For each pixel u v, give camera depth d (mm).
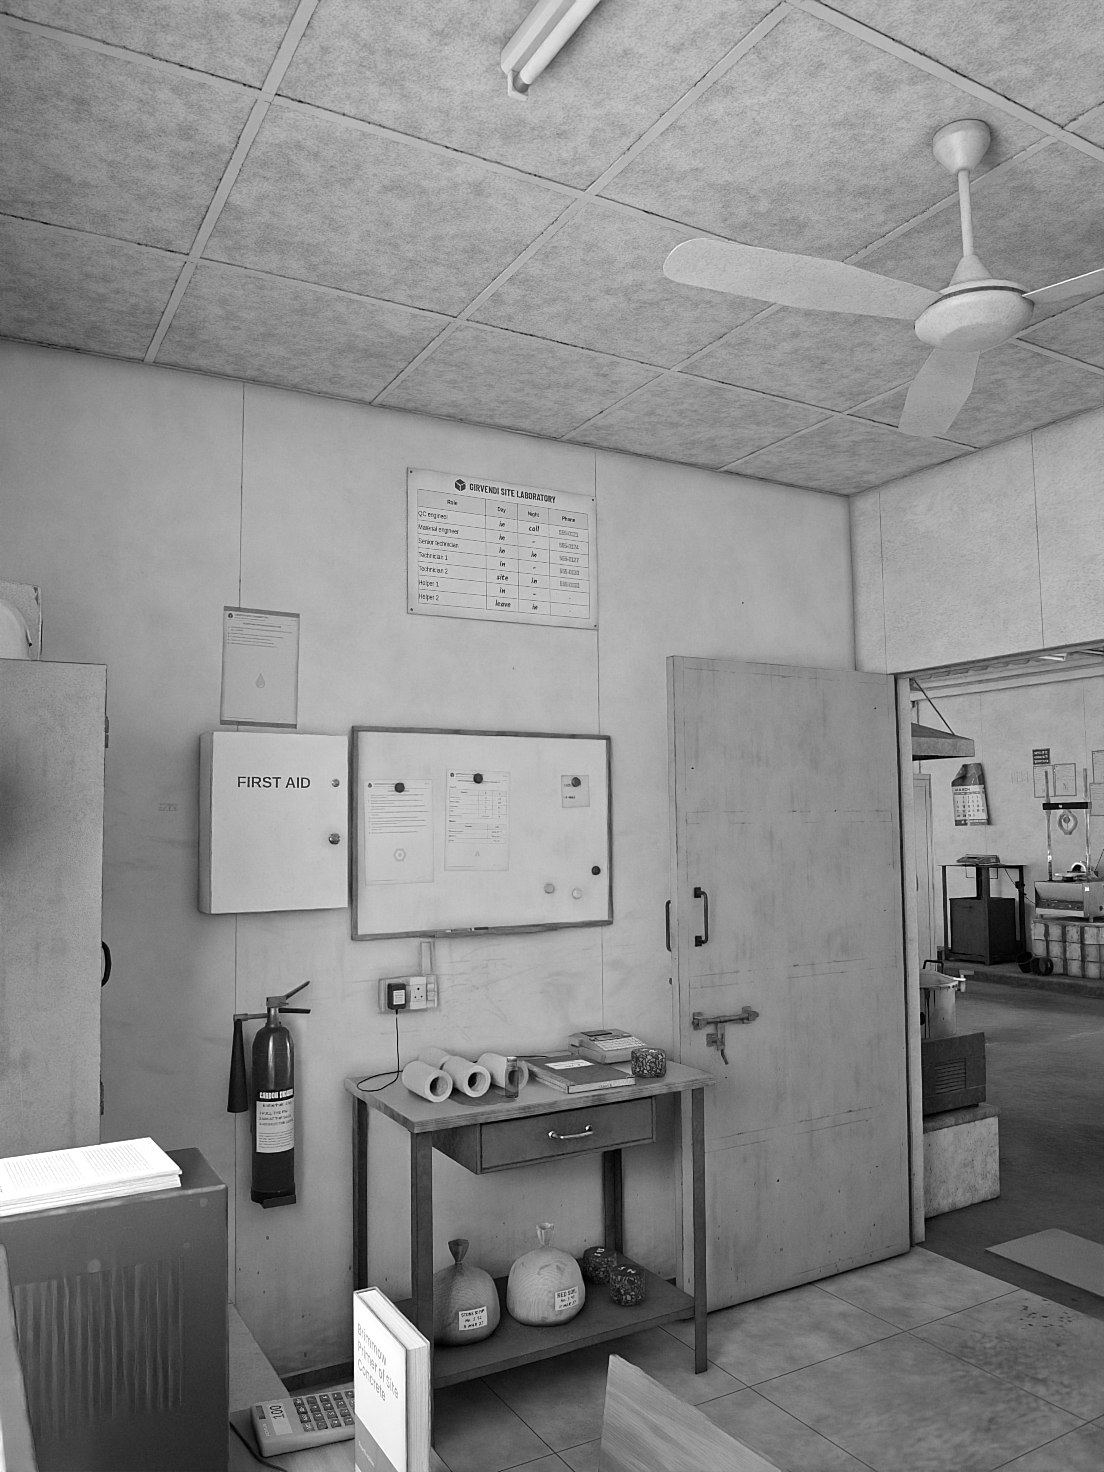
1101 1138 4940
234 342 2706
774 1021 3431
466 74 1731
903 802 3848
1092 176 2006
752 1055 3378
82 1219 1118
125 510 2762
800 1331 3113
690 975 3282
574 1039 3209
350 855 2995
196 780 2803
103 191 2035
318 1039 2912
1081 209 2119
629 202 2108
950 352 2008
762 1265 3340
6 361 2643
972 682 11331
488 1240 3113
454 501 3229
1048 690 10525
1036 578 3341
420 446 3192
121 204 2081
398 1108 2617
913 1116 3790
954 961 10601
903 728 3901
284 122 1845
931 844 8652
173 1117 2711
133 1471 1121
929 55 1684
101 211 2103
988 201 2097
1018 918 10745
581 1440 2562
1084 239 2232
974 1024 7832
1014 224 2179
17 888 1745
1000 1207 4087
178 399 2849
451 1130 2741
